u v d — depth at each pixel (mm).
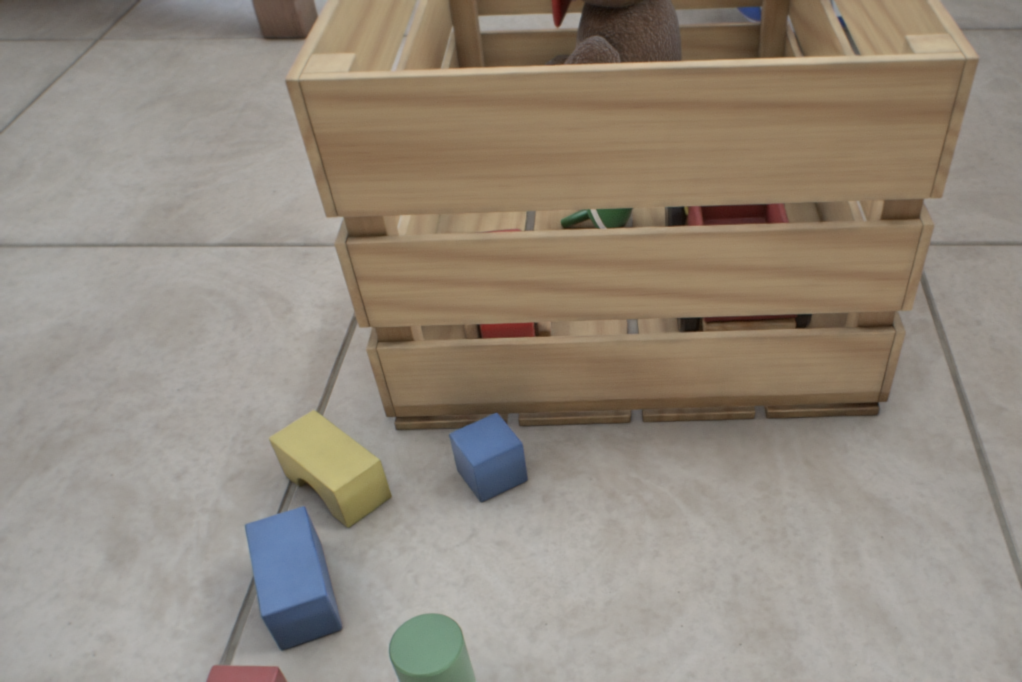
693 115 451
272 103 957
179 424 620
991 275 717
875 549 533
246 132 913
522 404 595
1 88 997
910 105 450
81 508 570
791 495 563
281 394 639
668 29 752
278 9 1045
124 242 779
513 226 768
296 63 446
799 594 512
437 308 536
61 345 683
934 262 731
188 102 963
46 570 537
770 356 569
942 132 460
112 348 679
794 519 550
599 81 437
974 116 900
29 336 691
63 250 772
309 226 789
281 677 451
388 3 615
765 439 597
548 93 441
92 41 1082
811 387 590
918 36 451
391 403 593
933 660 481
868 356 571
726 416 608
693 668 481
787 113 451
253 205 816
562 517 555
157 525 558
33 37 1095
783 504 558
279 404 632
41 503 573
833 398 597
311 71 439
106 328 696
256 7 1045
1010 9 1084
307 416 571
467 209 488
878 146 465
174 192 835
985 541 535
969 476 571
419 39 711
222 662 492
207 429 616
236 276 739
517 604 512
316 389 642
